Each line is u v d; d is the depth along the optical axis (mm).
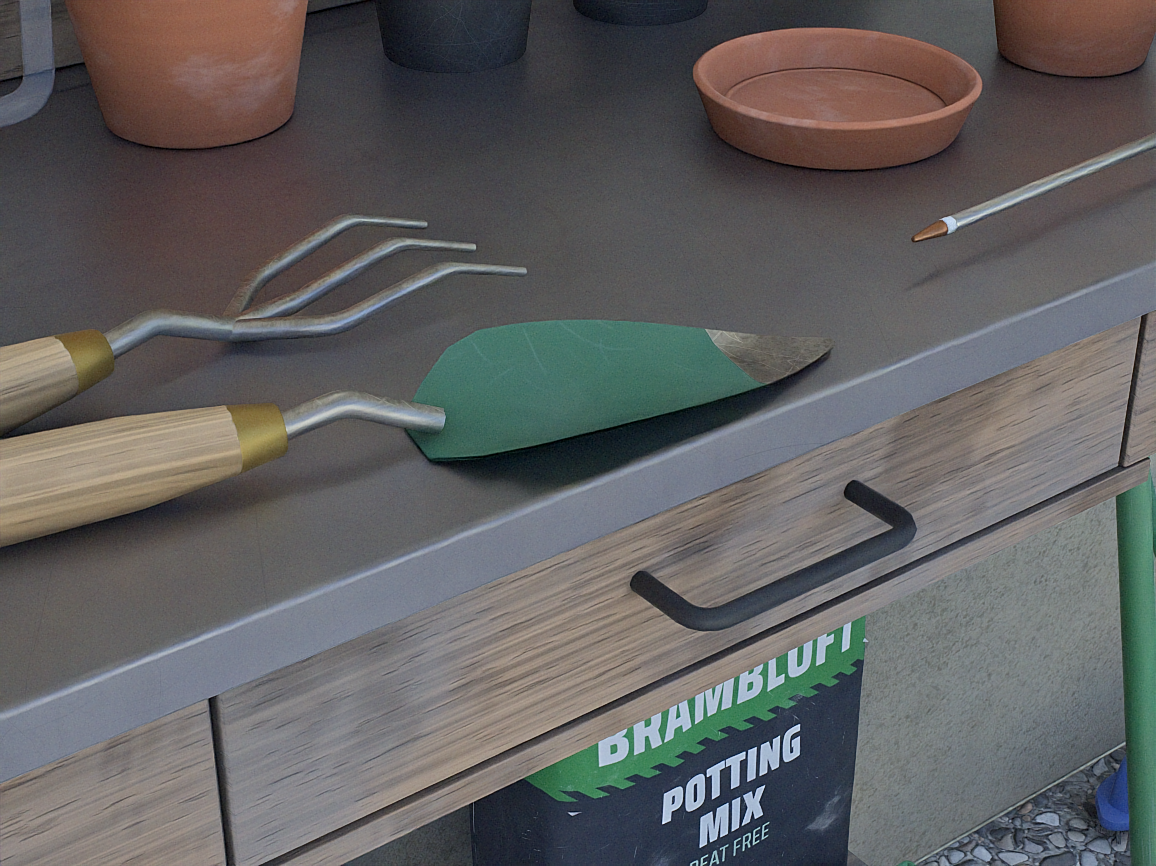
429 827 1328
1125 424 847
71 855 589
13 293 717
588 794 1125
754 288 721
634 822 1152
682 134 849
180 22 796
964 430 775
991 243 755
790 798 1234
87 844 591
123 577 562
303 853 649
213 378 663
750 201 788
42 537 580
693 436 631
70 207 783
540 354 663
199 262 740
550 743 699
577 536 613
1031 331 713
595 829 1138
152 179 807
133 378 663
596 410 640
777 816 1234
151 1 790
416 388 657
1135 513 1329
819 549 749
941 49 873
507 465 615
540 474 610
